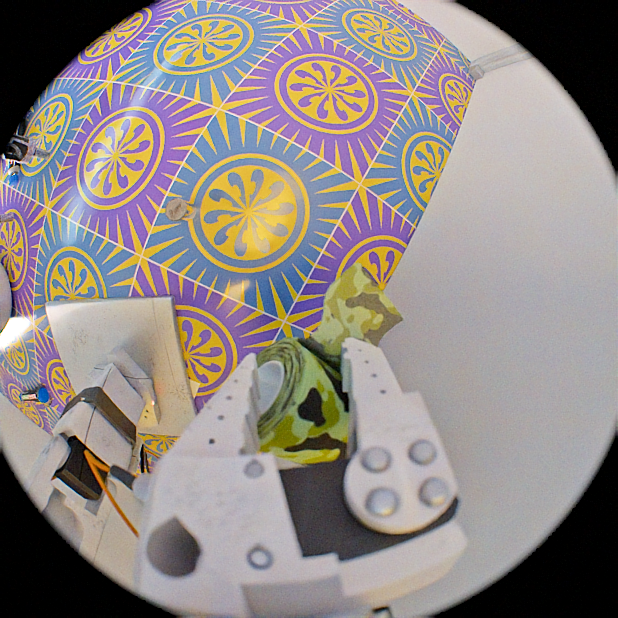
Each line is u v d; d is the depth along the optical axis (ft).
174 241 0.552
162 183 0.492
